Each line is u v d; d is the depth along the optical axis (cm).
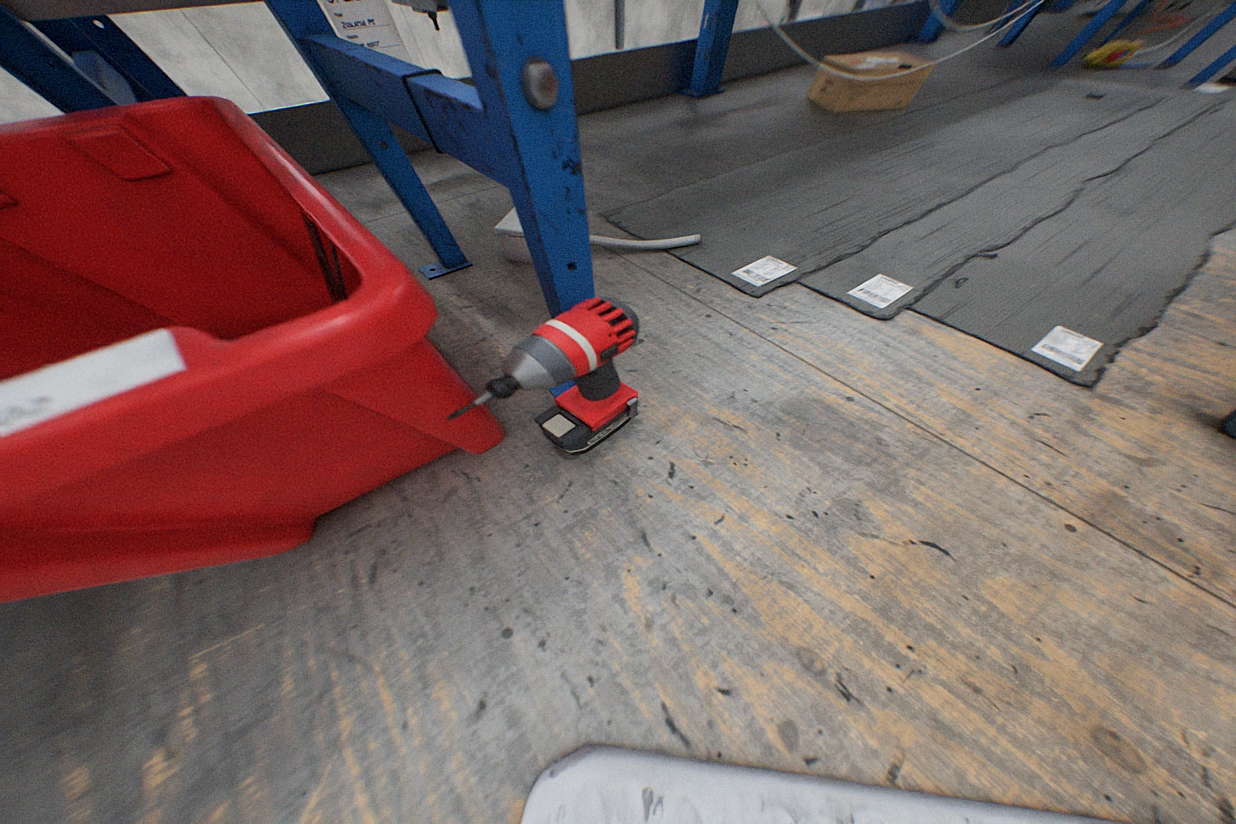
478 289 60.2
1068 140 90.7
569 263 28.3
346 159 90.0
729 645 30.3
